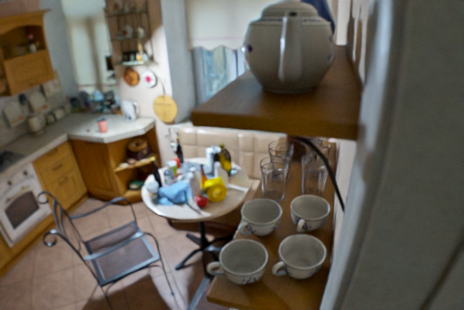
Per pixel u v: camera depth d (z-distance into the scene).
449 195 0.179
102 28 2.983
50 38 2.973
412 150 0.175
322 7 0.656
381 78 0.169
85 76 3.382
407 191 0.189
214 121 0.329
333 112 0.311
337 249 0.316
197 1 2.543
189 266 2.351
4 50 2.406
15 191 2.215
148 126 2.859
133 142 3.078
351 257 0.241
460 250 0.190
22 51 2.409
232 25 2.562
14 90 2.344
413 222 0.199
